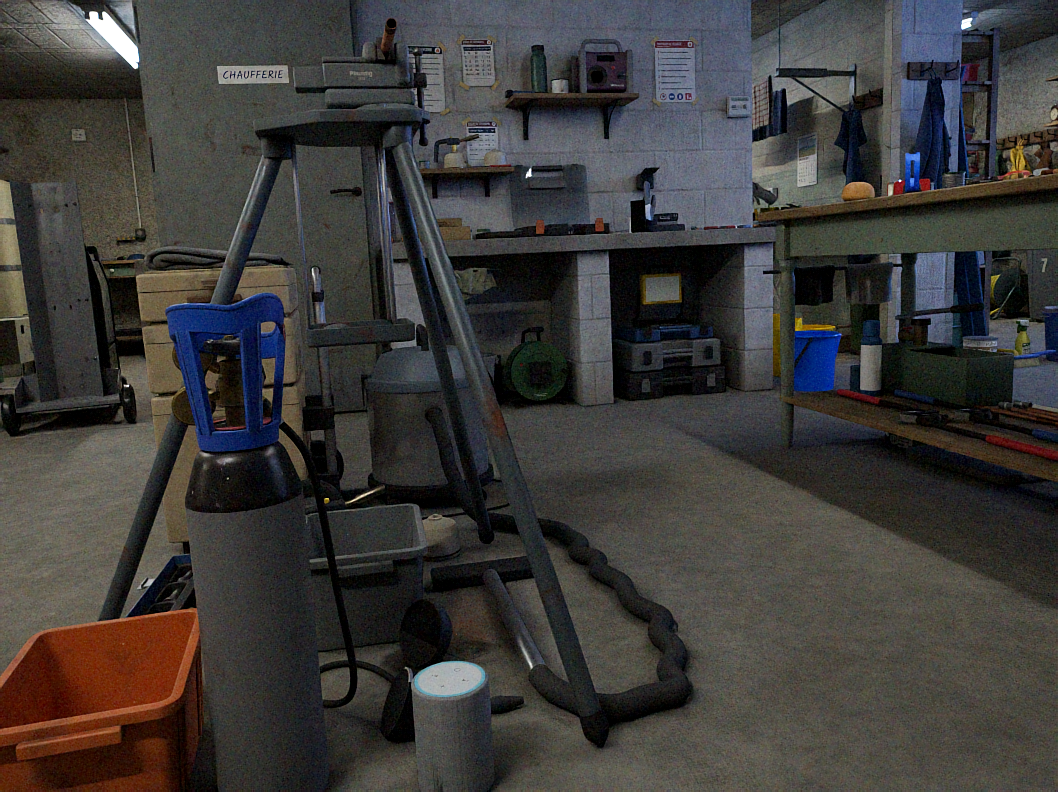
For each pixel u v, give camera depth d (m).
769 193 5.695
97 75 6.534
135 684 1.226
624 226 4.250
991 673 1.295
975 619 1.482
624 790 1.055
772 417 3.340
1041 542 1.838
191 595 1.687
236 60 3.613
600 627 1.522
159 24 3.543
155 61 3.561
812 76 5.228
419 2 3.866
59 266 3.904
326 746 1.091
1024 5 5.822
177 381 1.948
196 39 3.575
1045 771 1.052
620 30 4.105
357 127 1.298
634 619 1.549
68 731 0.944
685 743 1.150
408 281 3.528
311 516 1.696
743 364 3.967
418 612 1.424
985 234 1.892
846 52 5.318
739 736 1.160
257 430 0.980
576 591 1.692
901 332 2.810
